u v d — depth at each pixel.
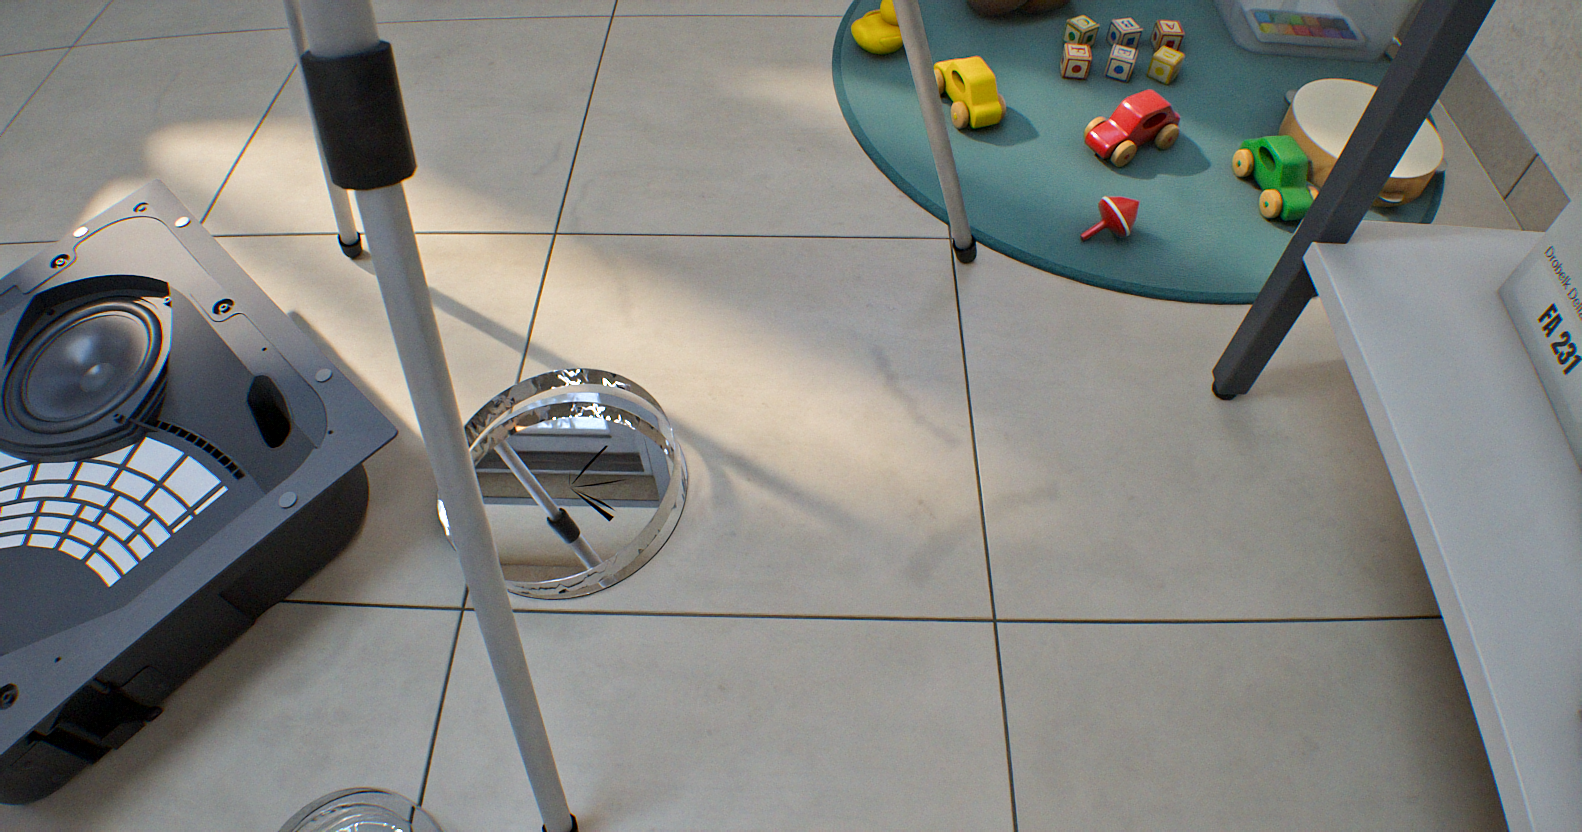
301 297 0.948
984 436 0.839
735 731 0.682
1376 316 0.635
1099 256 0.968
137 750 0.664
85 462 0.723
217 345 0.750
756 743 0.677
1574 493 0.545
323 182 1.058
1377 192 0.633
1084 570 0.759
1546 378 0.593
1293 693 0.693
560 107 1.135
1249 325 0.788
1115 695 0.696
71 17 1.329
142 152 1.105
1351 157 0.625
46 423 0.720
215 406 0.739
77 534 0.683
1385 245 0.678
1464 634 0.498
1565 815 0.427
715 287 0.951
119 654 0.584
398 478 0.815
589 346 0.905
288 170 1.073
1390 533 0.775
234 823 0.635
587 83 1.165
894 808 0.649
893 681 0.705
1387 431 0.584
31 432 0.719
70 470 0.719
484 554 0.449
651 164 1.068
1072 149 1.074
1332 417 0.850
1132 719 0.685
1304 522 0.783
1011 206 1.014
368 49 0.307
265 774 0.658
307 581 0.754
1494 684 0.473
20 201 1.058
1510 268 0.666
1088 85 1.150
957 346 0.903
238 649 0.717
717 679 0.706
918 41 0.688
